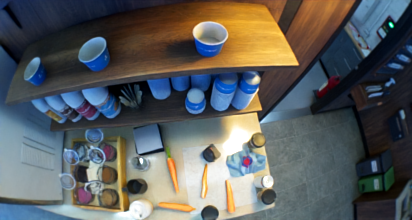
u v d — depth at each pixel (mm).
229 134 958
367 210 1134
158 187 821
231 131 966
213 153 825
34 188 496
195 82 661
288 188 1647
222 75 541
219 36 403
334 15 536
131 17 462
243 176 860
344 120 2025
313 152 1824
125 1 446
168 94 692
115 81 375
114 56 394
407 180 773
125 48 406
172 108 678
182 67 383
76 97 488
